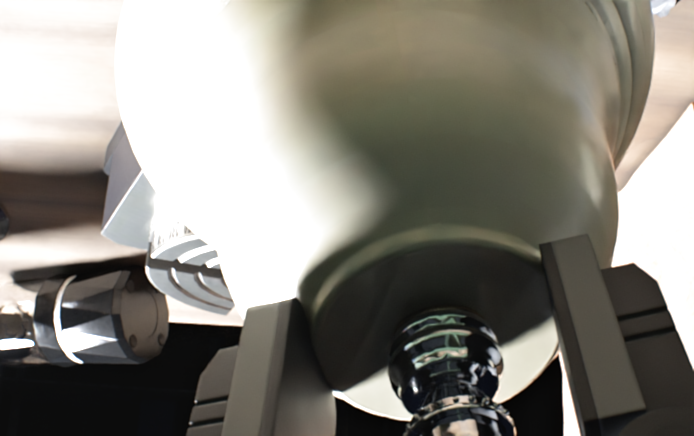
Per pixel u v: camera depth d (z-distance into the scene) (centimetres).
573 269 11.9
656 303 11.5
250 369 12.0
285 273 13.6
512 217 13.0
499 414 11.9
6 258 54.7
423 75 13.3
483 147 13.0
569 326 11.0
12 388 353.7
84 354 53.3
